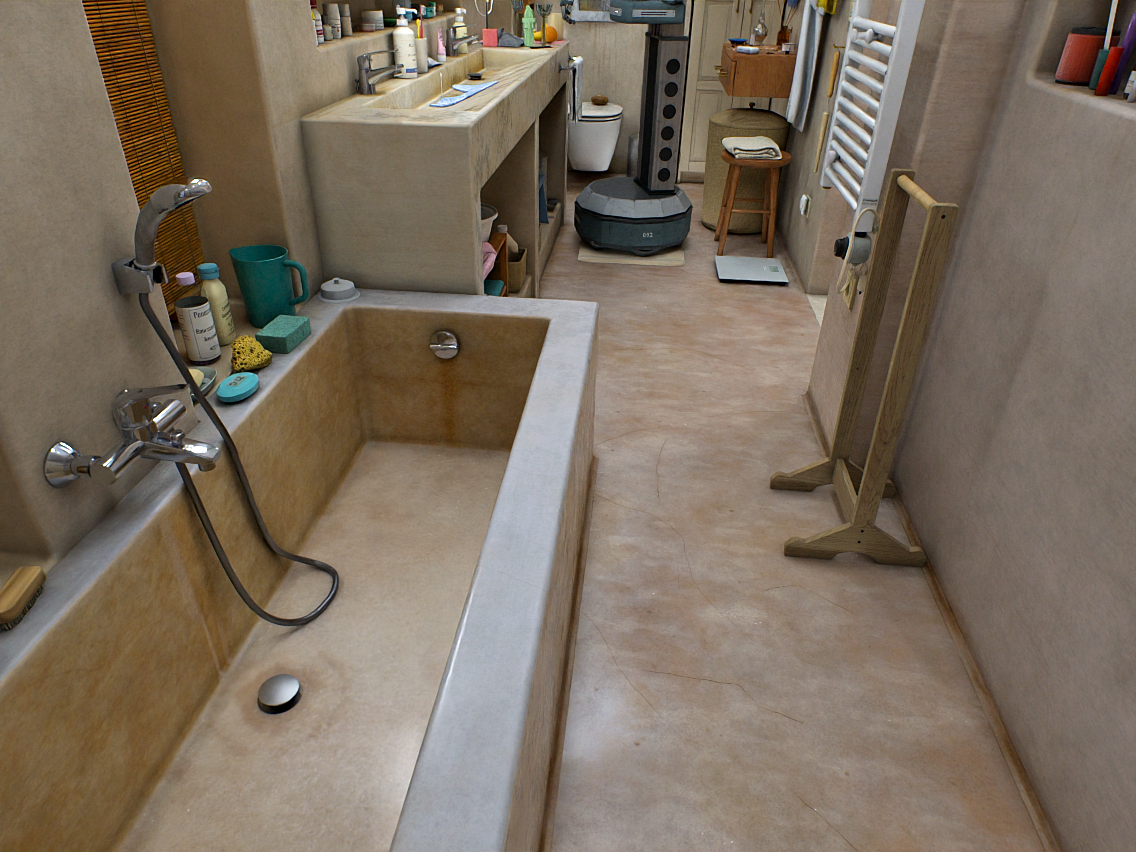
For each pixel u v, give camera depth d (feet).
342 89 6.510
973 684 4.867
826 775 4.301
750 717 4.622
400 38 7.517
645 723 4.571
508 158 9.198
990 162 5.254
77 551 3.522
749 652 5.059
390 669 4.595
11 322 3.103
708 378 8.405
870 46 5.699
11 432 3.143
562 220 13.131
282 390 5.054
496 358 6.199
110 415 3.733
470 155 5.765
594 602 5.427
